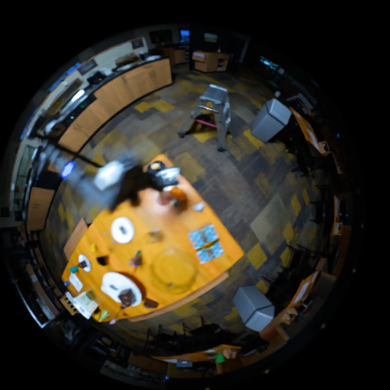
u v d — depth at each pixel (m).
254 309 0.762
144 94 1.340
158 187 0.331
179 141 1.412
